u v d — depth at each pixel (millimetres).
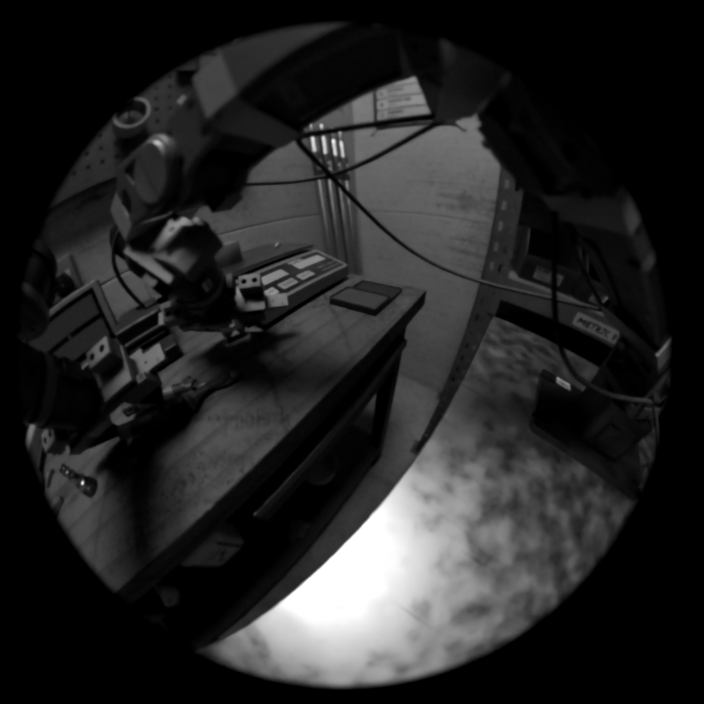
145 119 153
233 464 172
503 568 84
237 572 486
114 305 353
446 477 155
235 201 126
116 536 88
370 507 841
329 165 684
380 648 56
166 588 321
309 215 791
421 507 139
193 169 77
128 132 149
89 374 109
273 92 51
